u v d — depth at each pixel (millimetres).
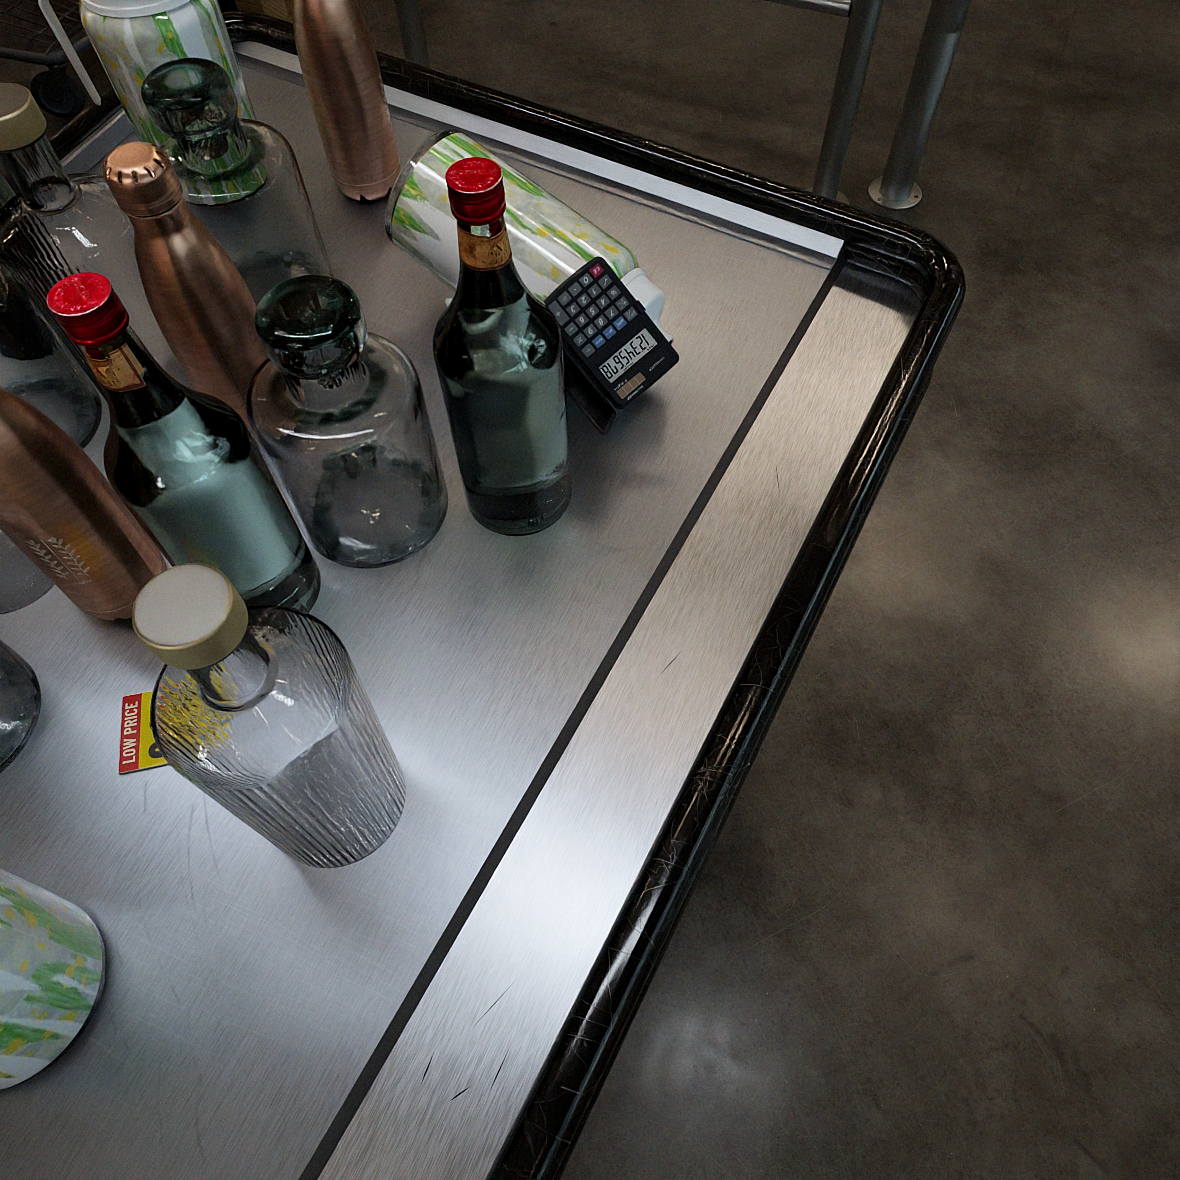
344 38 818
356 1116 548
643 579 720
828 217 894
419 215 760
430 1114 548
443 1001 579
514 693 672
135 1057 554
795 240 917
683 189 951
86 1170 525
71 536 610
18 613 714
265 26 1081
